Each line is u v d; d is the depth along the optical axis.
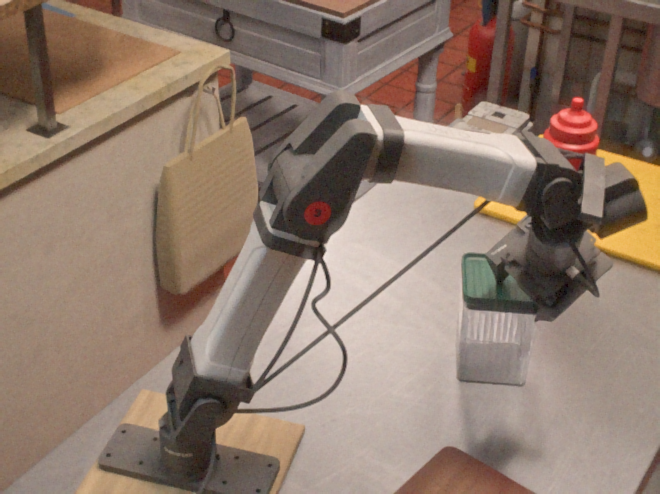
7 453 2.139
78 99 2.076
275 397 1.319
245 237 2.531
